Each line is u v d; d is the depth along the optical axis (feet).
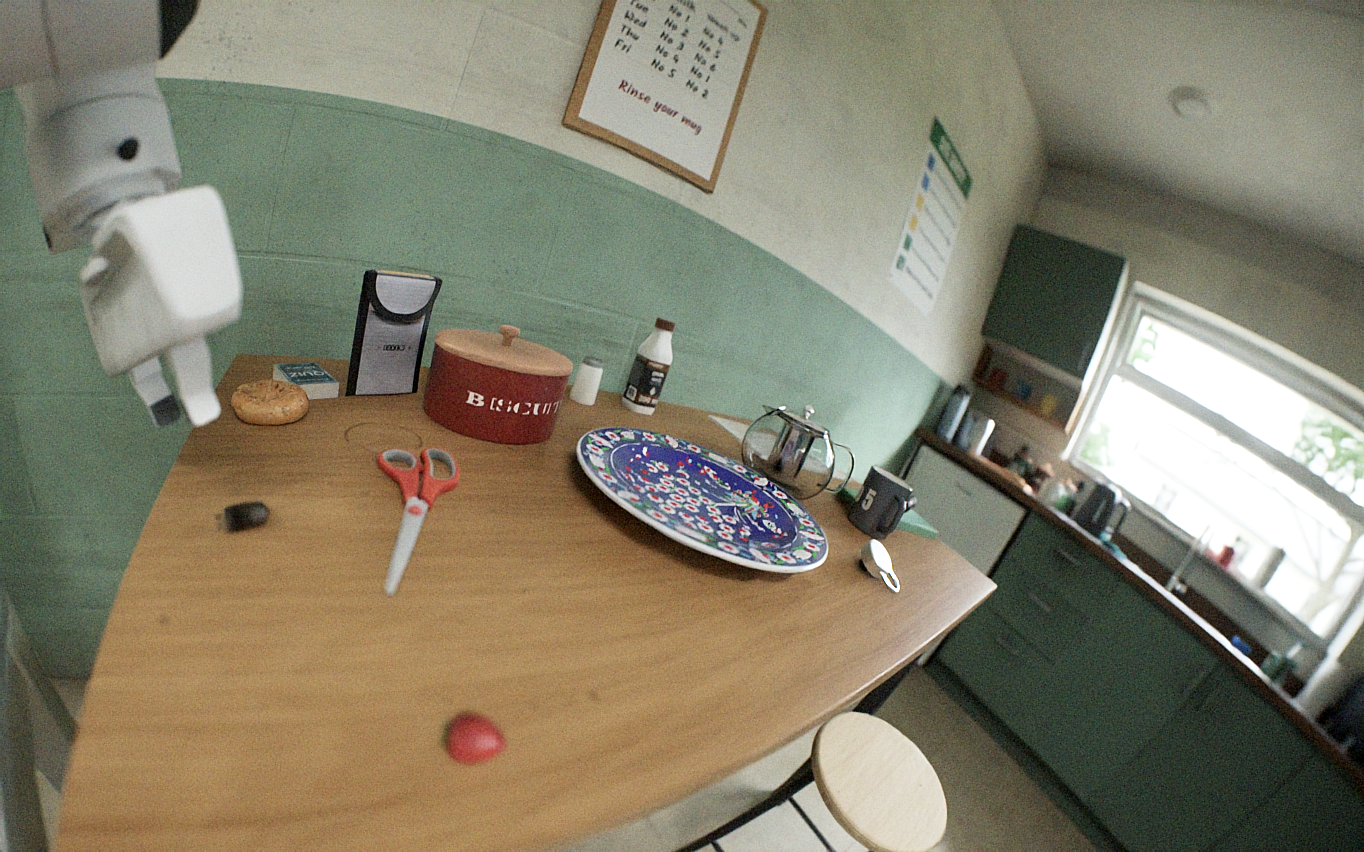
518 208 2.217
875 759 2.069
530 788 0.650
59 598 2.009
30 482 1.646
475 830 0.564
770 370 3.646
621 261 2.626
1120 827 2.441
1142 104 1.775
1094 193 3.532
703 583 1.311
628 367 3.065
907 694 4.993
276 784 0.520
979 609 4.739
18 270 1.170
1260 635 1.884
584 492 1.613
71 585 2.026
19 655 0.529
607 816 0.635
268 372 1.828
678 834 2.936
